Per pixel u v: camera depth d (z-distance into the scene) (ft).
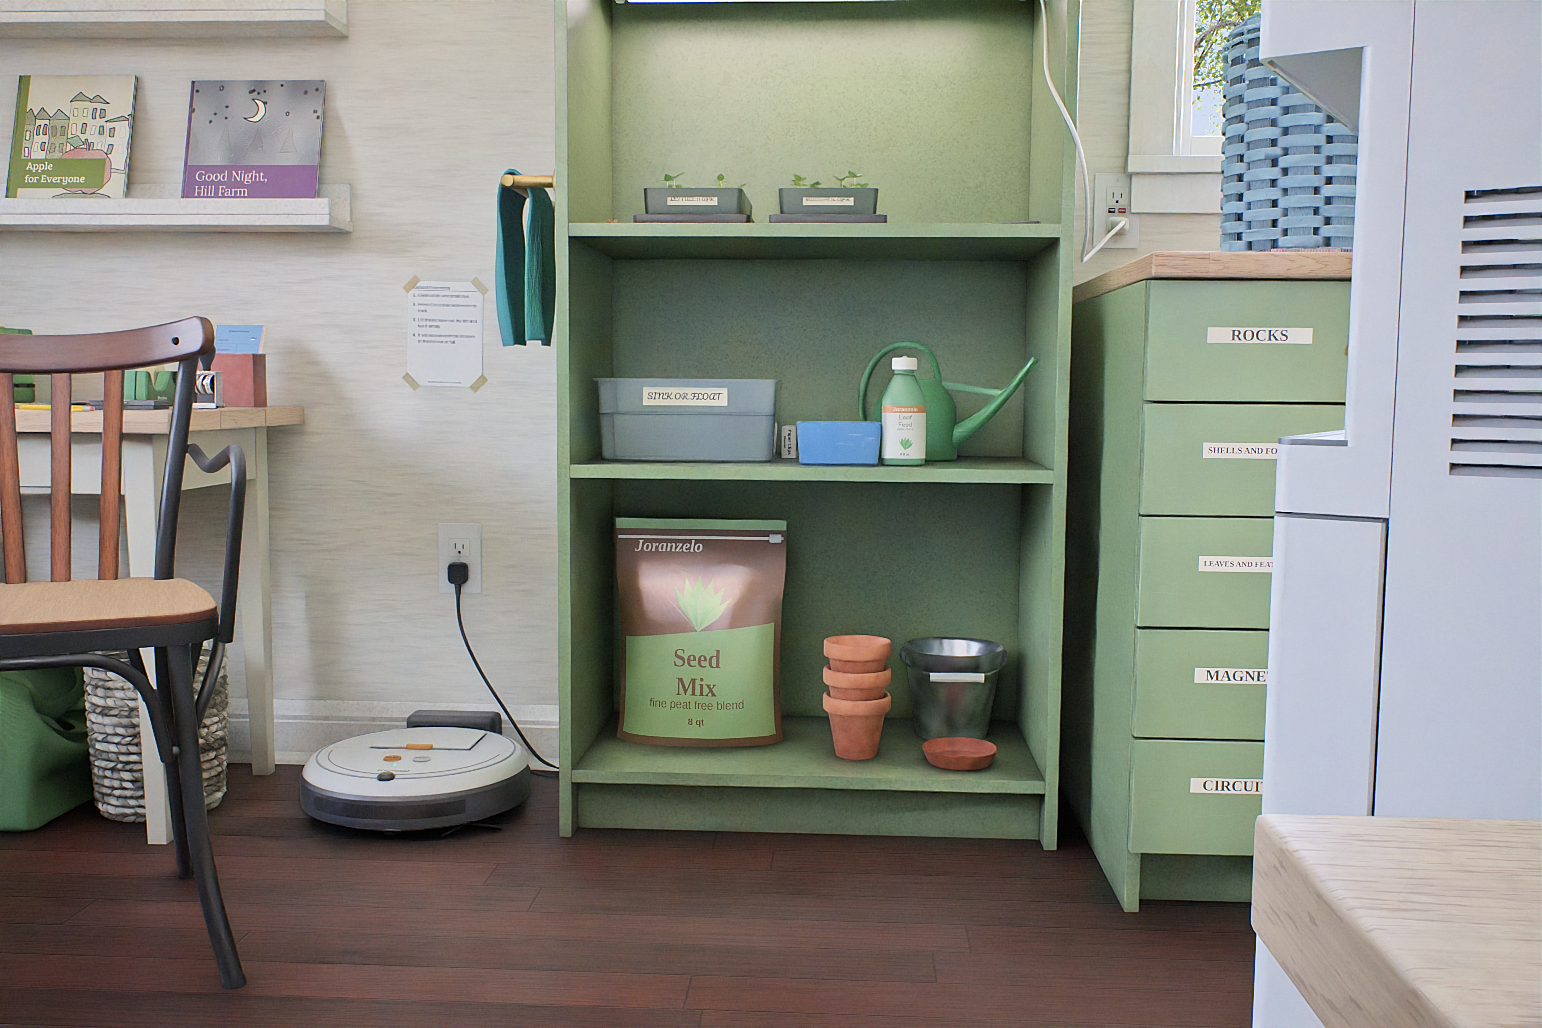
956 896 5.791
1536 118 2.513
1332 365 5.324
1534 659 2.581
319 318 7.526
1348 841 0.981
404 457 7.572
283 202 7.131
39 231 7.568
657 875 6.008
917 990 4.892
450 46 7.349
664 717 6.887
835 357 7.356
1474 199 2.595
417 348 7.506
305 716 7.709
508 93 7.355
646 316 7.392
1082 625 6.732
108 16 7.092
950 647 7.375
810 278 7.325
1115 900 5.761
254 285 7.529
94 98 7.419
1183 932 5.430
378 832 6.545
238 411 6.699
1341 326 5.308
